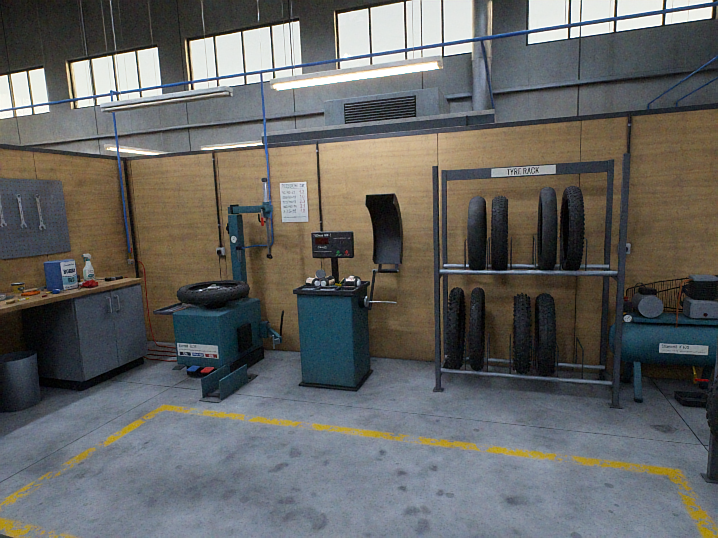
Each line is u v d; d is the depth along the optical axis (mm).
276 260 4797
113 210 5062
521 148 3882
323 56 8416
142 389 4009
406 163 4211
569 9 7140
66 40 10219
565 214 3743
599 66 7061
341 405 3529
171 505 2405
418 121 5330
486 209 4048
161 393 3903
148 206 5217
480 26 7145
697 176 3518
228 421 3336
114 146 7340
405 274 4375
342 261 4561
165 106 9660
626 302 3407
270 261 4821
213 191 4913
